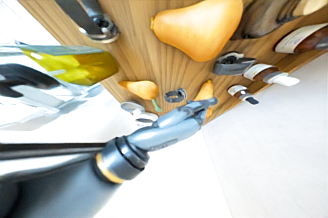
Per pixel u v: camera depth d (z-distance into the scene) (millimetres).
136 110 315
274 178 151
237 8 69
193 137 446
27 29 544
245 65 110
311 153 114
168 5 92
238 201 221
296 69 129
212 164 347
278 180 146
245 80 189
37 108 438
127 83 176
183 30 88
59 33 116
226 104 272
